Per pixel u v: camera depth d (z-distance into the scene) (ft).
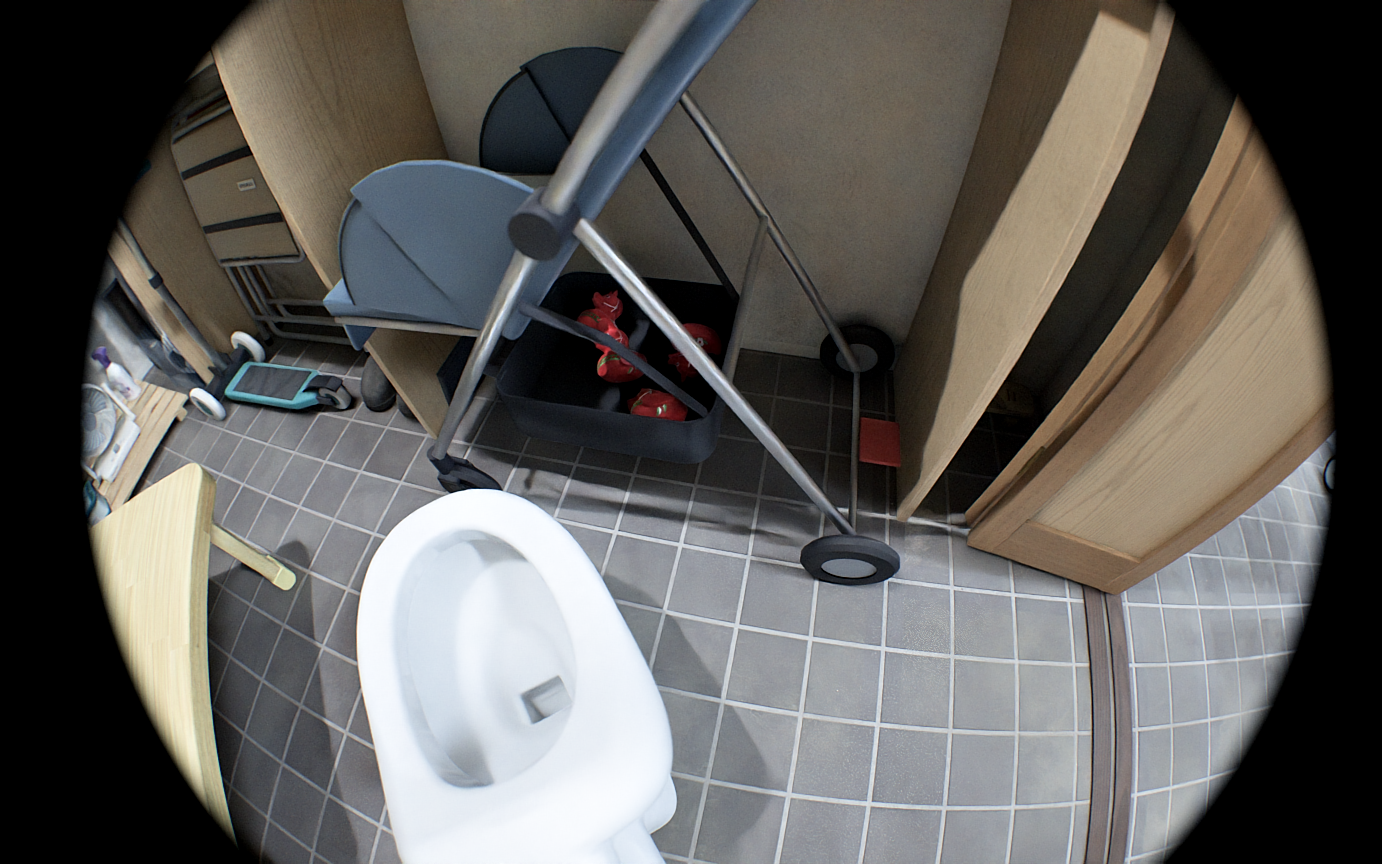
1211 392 1.259
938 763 1.954
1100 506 1.926
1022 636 2.280
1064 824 1.673
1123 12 0.746
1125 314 1.395
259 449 3.068
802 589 2.501
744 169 2.428
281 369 3.296
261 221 2.569
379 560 1.585
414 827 0.934
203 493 1.743
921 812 1.826
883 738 2.048
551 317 1.557
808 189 2.446
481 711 1.674
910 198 2.348
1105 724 1.928
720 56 1.967
